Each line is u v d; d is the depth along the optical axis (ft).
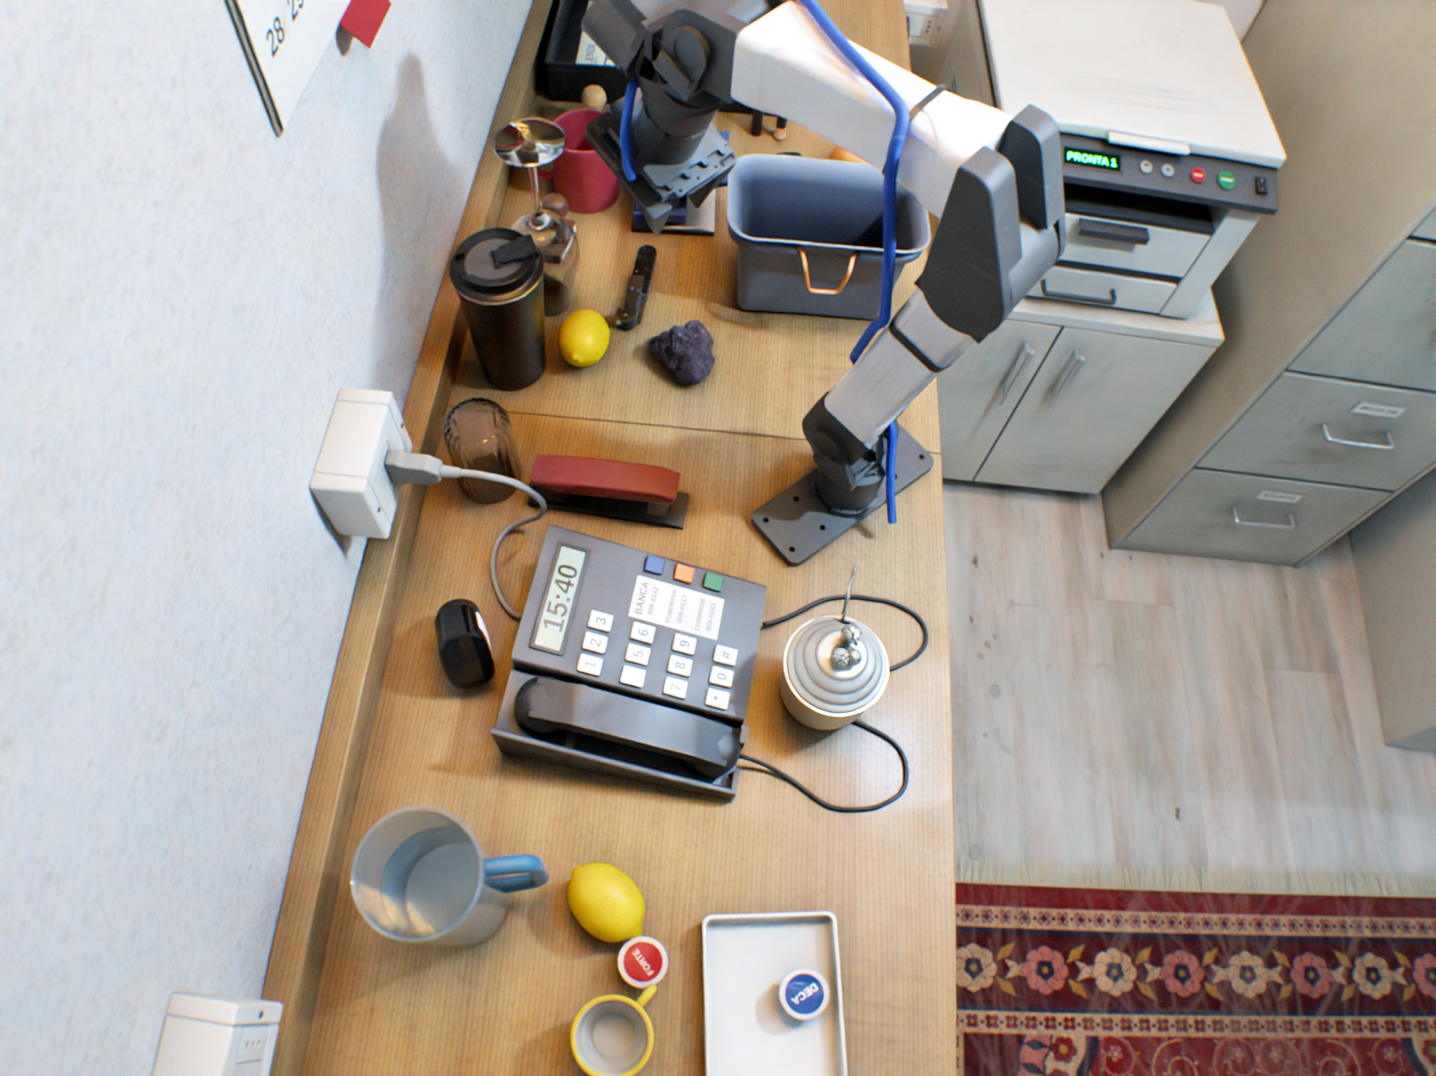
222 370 1.794
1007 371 5.321
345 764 2.458
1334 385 4.612
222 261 1.739
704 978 2.335
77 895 1.420
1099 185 4.065
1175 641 6.155
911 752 2.725
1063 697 5.929
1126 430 5.718
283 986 2.180
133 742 1.575
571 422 3.200
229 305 1.790
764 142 3.930
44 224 1.216
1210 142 3.984
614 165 2.560
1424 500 5.859
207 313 1.708
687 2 2.096
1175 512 5.919
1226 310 5.093
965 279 1.914
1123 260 4.554
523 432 3.171
